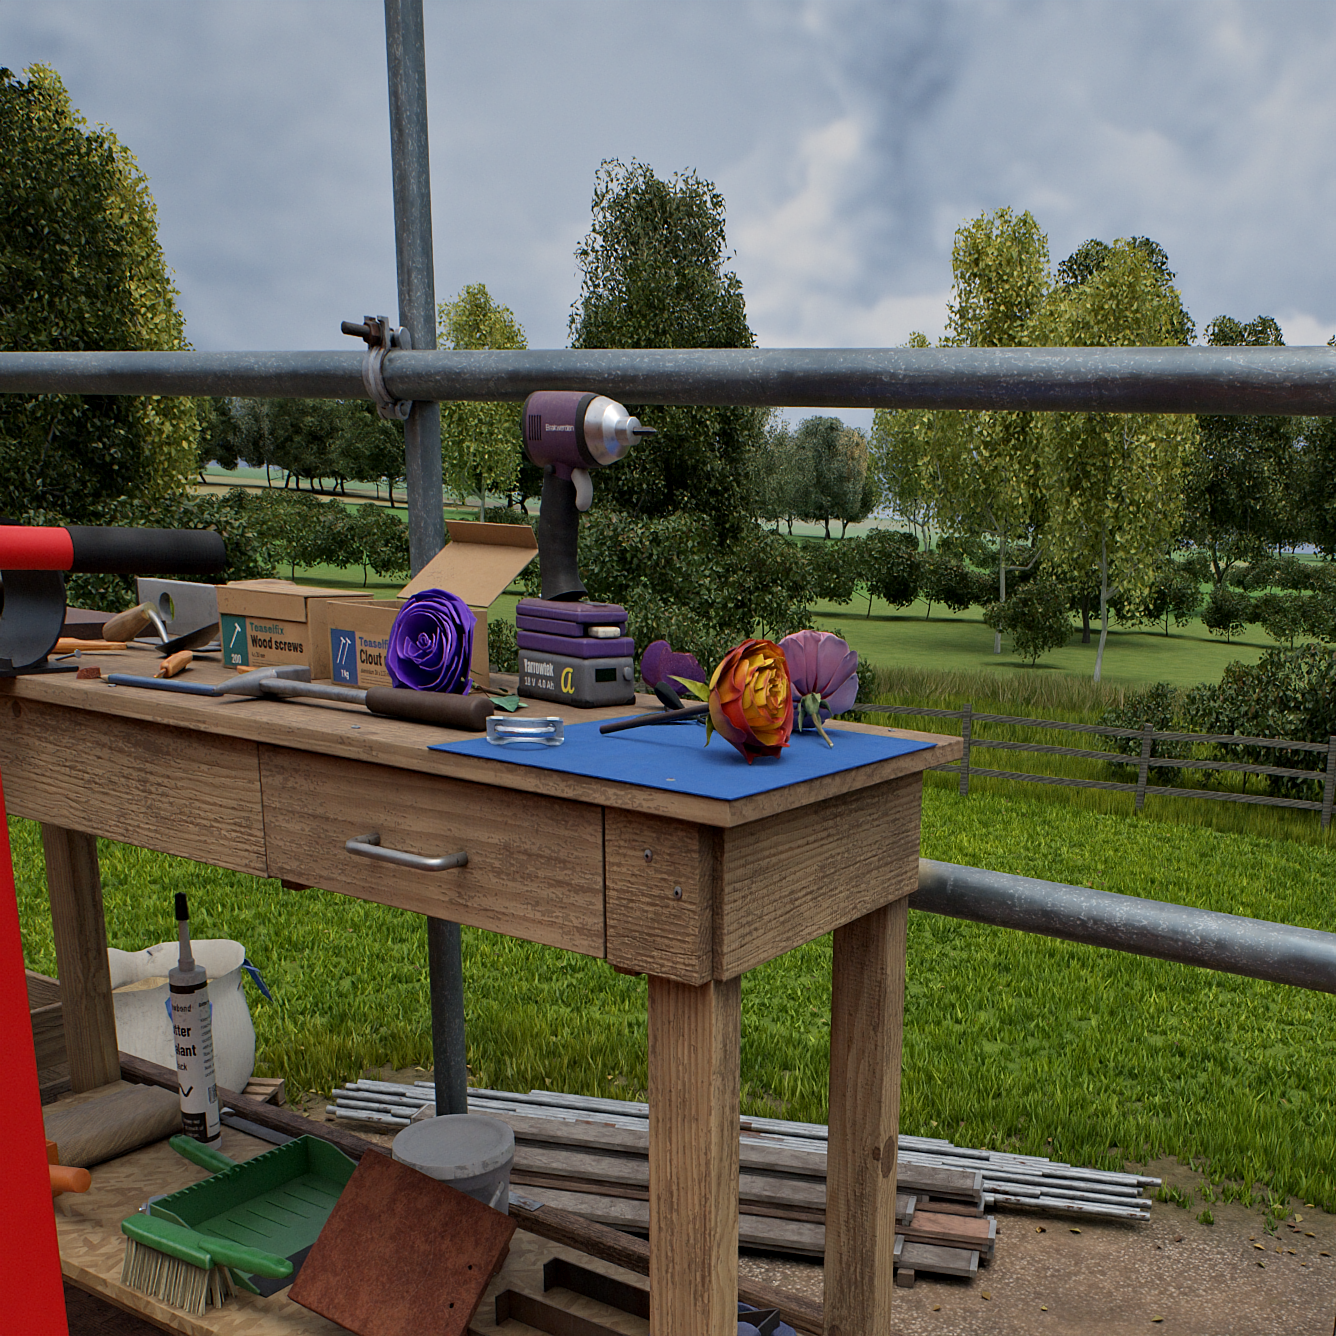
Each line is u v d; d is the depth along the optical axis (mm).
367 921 13966
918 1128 9974
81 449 41174
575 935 1118
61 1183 1686
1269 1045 12213
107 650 1653
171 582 1854
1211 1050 11843
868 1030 1414
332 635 1467
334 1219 1545
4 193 38722
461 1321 1481
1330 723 21672
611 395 1563
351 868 1231
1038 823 21171
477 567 1543
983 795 23148
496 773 1106
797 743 1270
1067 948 14615
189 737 1306
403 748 1150
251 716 1237
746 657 1145
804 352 1438
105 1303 2030
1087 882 17710
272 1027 10996
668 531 49833
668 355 1515
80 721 1383
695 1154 1132
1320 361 1196
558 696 1435
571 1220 1895
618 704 1452
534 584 25284
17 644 1445
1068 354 1304
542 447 1399
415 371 1685
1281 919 16391
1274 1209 9048
